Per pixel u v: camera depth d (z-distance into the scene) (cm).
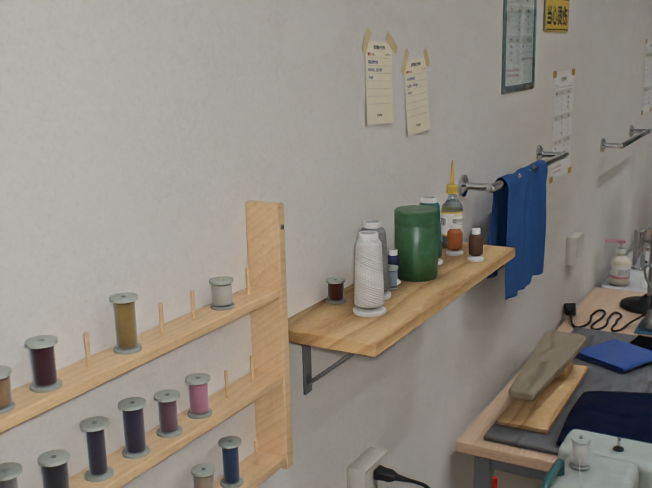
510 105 196.2
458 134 169.0
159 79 90.6
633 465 125.8
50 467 77.8
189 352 99.5
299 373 122.5
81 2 80.1
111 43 84.0
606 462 126.5
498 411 192.1
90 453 83.0
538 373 185.6
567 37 234.7
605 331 239.8
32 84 76.0
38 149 77.2
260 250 106.8
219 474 107.2
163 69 91.0
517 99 200.4
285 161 113.9
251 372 106.7
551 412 185.3
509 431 179.3
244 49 103.5
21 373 77.9
